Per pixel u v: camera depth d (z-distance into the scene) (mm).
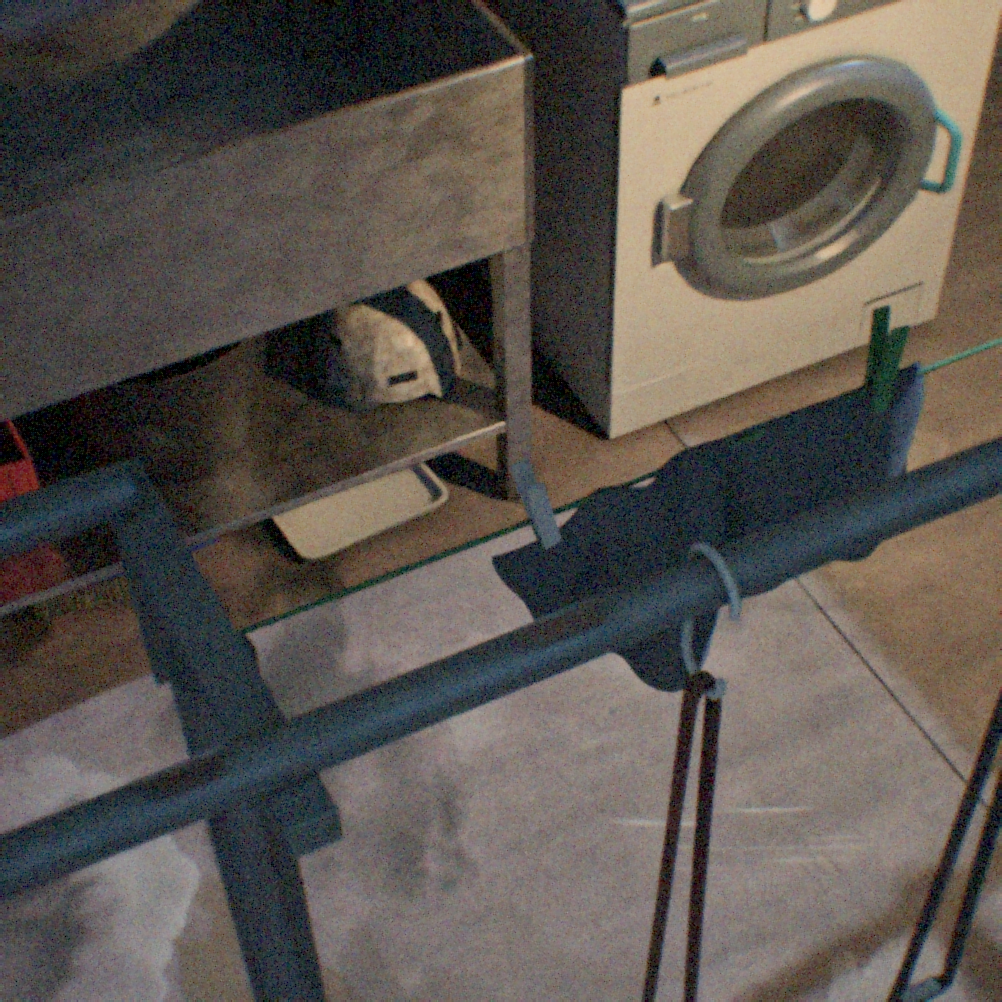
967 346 3250
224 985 2510
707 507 1165
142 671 2843
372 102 2340
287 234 2421
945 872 1298
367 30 2876
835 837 2637
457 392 2942
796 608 2895
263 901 1071
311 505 3044
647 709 2781
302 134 2319
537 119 2866
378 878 2609
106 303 2368
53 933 2563
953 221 3106
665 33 2526
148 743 2760
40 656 2865
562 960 2524
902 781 2693
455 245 2569
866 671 2817
